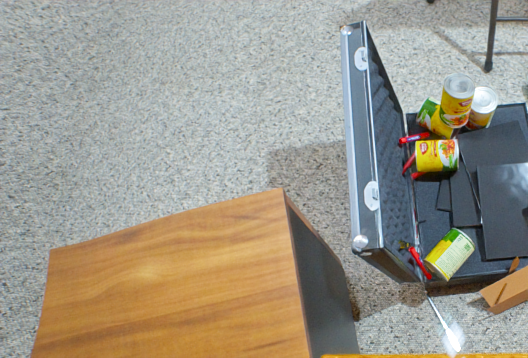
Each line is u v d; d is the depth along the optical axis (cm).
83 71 129.1
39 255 108.7
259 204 61.4
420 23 136.3
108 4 138.5
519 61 132.7
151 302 56.3
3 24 132.4
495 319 107.9
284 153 120.5
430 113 106.8
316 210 115.5
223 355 54.7
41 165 117.5
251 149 120.7
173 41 133.2
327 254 87.0
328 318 73.1
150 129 122.2
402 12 137.5
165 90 126.7
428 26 136.0
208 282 57.6
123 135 121.5
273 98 126.1
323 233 113.6
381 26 135.5
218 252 59.0
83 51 131.6
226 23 135.3
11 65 128.0
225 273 58.1
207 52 131.3
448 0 139.7
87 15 136.4
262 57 130.7
